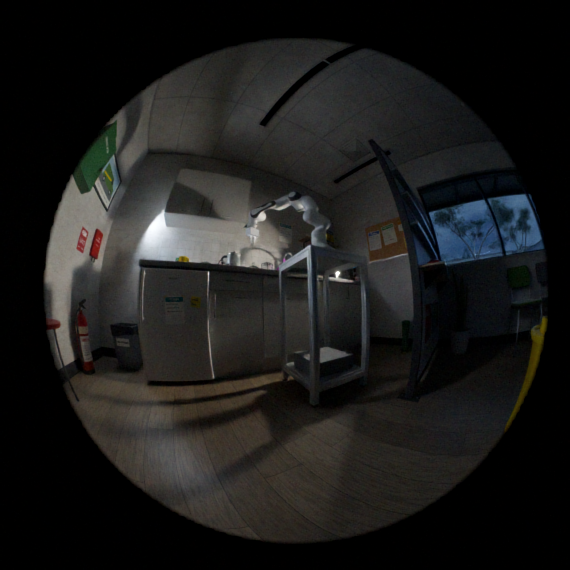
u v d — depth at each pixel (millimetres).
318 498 170
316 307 834
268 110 1001
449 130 550
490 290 846
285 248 2246
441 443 219
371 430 493
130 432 200
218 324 1125
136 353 870
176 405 597
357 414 650
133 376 692
